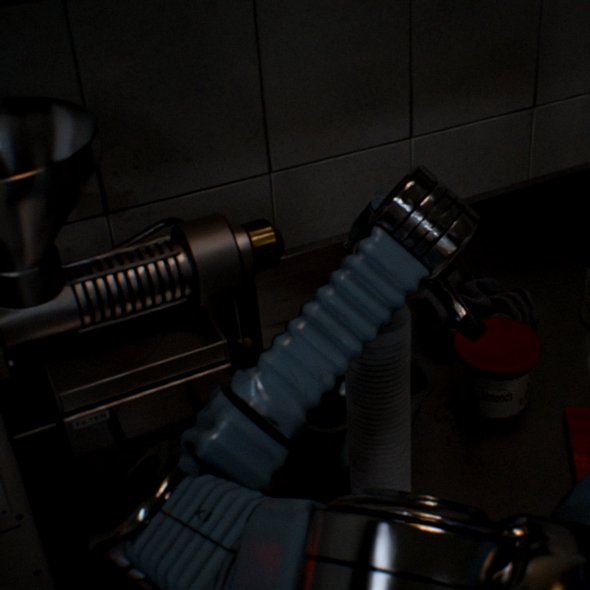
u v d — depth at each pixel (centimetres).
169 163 105.6
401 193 68.0
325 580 35.2
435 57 117.1
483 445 102.1
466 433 103.7
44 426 80.6
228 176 110.2
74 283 76.9
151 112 101.6
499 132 128.4
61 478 98.7
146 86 100.0
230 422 64.4
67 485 97.8
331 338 67.2
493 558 35.1
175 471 61.3
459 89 121.4
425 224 68.1
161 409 79.4
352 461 88.8
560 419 105.5
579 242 138.8
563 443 102.2
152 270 79.7
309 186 116.7
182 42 99.7
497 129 127.9
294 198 116.4
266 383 66.3
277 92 108.2
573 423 103.3
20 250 70.7
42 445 81.3
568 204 139.3
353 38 109.9
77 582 87.2
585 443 100.5
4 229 67.0
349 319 67.3
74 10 92.6
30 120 77.3
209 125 105.9
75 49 94.5
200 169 107.9
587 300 119.1
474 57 120.2
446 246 68.3
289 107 110.0
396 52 113.8
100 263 79.2
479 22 117.9
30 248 71.1
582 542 35.5
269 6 102.7
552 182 135.4
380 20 110.6
